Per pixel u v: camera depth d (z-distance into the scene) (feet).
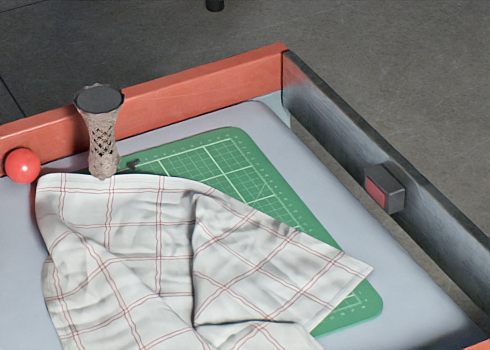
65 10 11.016
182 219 3.912
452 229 3.627
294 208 3.924
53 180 4.047
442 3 10.661
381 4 10.719
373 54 10.087
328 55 10.122
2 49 10.553
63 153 4.252
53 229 3.788
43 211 3.923
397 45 10.171
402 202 3.843
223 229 3.841
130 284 3.603
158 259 3.767
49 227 3.807
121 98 3.871
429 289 3.607
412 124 9.274
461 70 9.810
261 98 4.485
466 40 10.159
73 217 3.955
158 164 4.159
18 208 4.035
